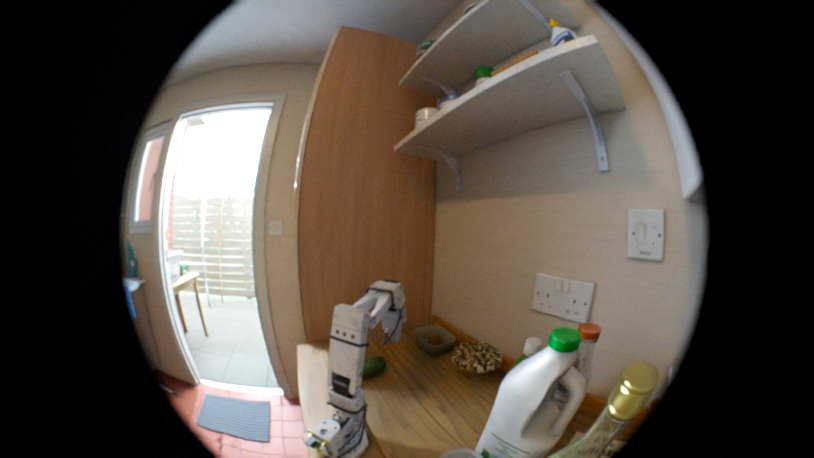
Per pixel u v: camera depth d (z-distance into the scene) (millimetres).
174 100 398
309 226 575
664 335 113
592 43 96
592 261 297
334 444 179
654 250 168
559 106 278
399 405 344
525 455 125
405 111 703
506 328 480
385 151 677
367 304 367
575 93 217
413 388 406
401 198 716
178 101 435
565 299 337
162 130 423
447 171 721
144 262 415
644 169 180
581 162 309
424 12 625
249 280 2630
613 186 250
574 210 335
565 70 178
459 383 421
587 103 227
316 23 607
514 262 476
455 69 525
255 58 704
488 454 170
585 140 291
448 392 389
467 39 376
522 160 446
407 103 705
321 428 192
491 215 546
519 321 447
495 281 528
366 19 661
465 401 353
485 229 566
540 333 388
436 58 478
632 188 212
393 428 274
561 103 266
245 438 429
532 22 242
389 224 699
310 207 573
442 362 520
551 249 386
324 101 558
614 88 152
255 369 1156
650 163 164
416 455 207
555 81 213
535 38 298
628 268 223
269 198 971
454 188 688
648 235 181
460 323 645
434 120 434
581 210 320
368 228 665
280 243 1018
